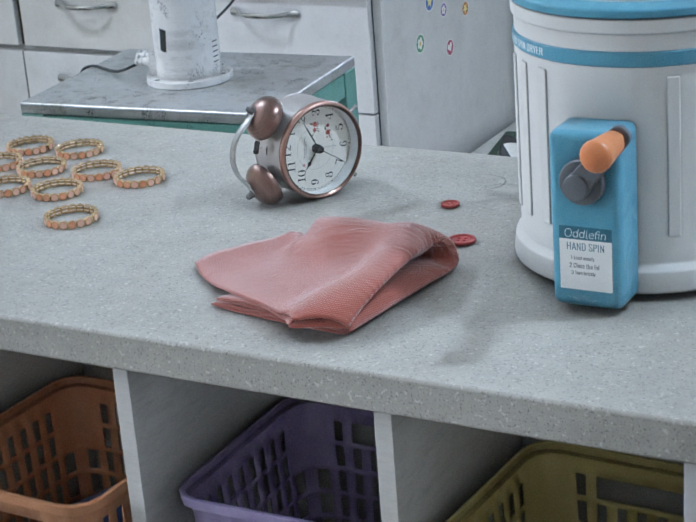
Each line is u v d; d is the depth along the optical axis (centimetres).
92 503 175.1
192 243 188.5
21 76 369.9
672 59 155.9
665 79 156.8
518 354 154.8
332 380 155.8
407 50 336.2
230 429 188.6
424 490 164.8
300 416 195.4
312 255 175.6
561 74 160.7
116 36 354.2
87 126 235.3
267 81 250.0
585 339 156.7
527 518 179.4
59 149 224.7
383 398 153.8
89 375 212.8
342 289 162.0
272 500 191.8
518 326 160.6
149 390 174.1
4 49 369.9
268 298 166.8
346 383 155.2
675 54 155.8
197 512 175.7
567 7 157.4
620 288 159.6
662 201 160.8
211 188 205.9
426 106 346.2
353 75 260.3
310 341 161.1
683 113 157.9
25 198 207.8
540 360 153.2
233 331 164.7
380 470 159.4
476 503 170.8
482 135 371.7
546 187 166.4
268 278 172.2
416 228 172.6
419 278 170.0
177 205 201.0
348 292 161.6
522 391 147.6
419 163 208.8
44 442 202.1
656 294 165.2
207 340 163.2
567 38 159.0
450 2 350.9
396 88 333.8
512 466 177.1
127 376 170.5
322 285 168.3
